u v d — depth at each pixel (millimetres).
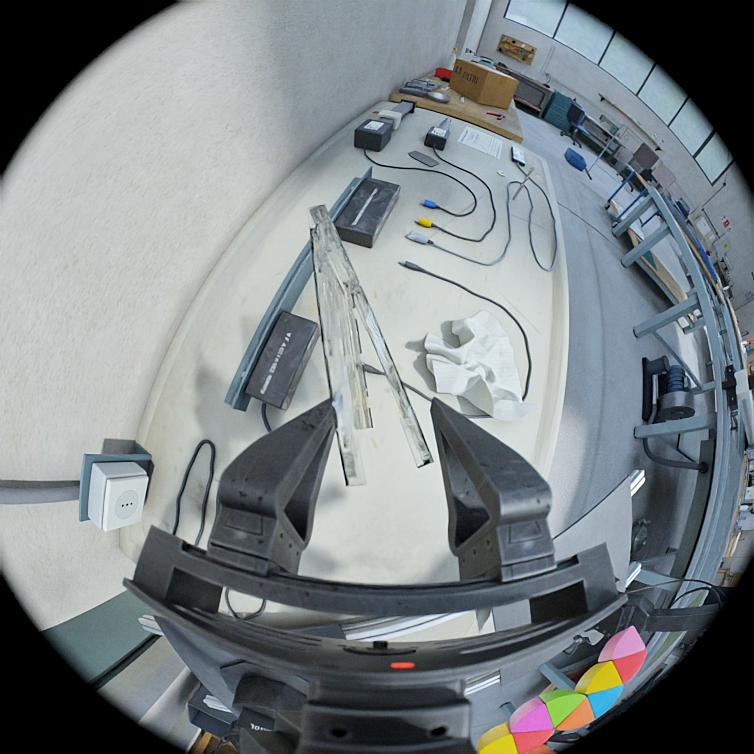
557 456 1217
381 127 469
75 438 185
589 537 298
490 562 59
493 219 482
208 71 121
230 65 139
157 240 253
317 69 286
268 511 62
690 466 669
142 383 321
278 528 63
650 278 1785
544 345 414
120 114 71
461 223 467
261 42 131
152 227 232
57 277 115
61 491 137
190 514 305
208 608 53
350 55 314
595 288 1556
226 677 180
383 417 365
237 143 284
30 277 74
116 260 197
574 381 1335
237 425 347
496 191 515
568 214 1777
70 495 151
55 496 122
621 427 1291
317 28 167
